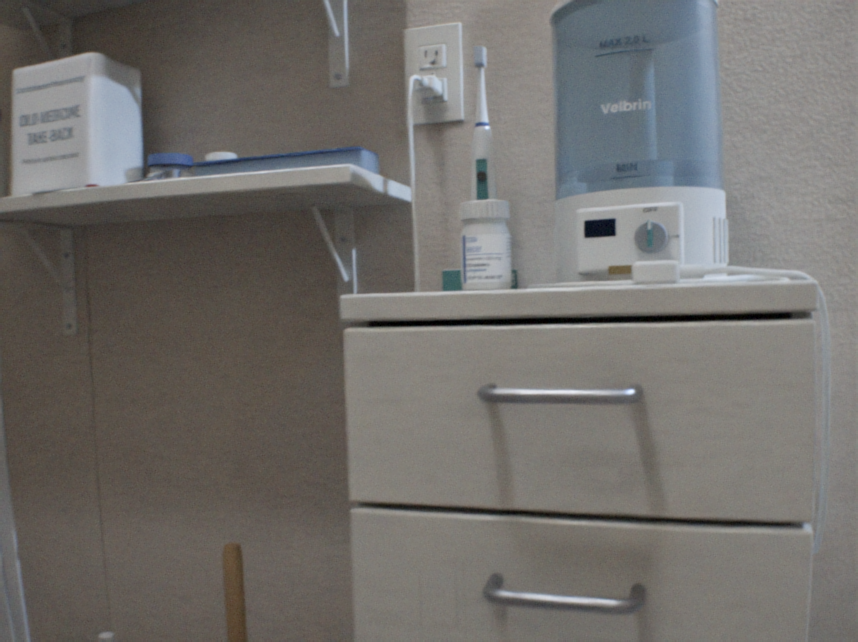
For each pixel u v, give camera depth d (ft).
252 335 3.244
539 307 1.701
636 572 1.665
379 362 1.816
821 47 2.563
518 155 2.885
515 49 2.871
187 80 3.281
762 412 1.577
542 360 1.704
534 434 1.717
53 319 3.544
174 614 3.425
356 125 3.067
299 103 3.134
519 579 1.741
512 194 2.898
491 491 1.751
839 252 2.582
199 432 3.340
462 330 1.754
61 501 3.583
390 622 1.838
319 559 3.200
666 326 1.625
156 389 3.394
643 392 1.645
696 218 2.093
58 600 3.627
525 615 1.741
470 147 2.937
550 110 2.844
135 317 3.409
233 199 2.763
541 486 1.717
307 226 3.148
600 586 1.689
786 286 1.553
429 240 3.000
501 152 2.903
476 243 2.133
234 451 3.294
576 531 1.699
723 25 2.655
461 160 2.949
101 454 3.498
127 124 3.108
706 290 1.599
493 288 2.136
